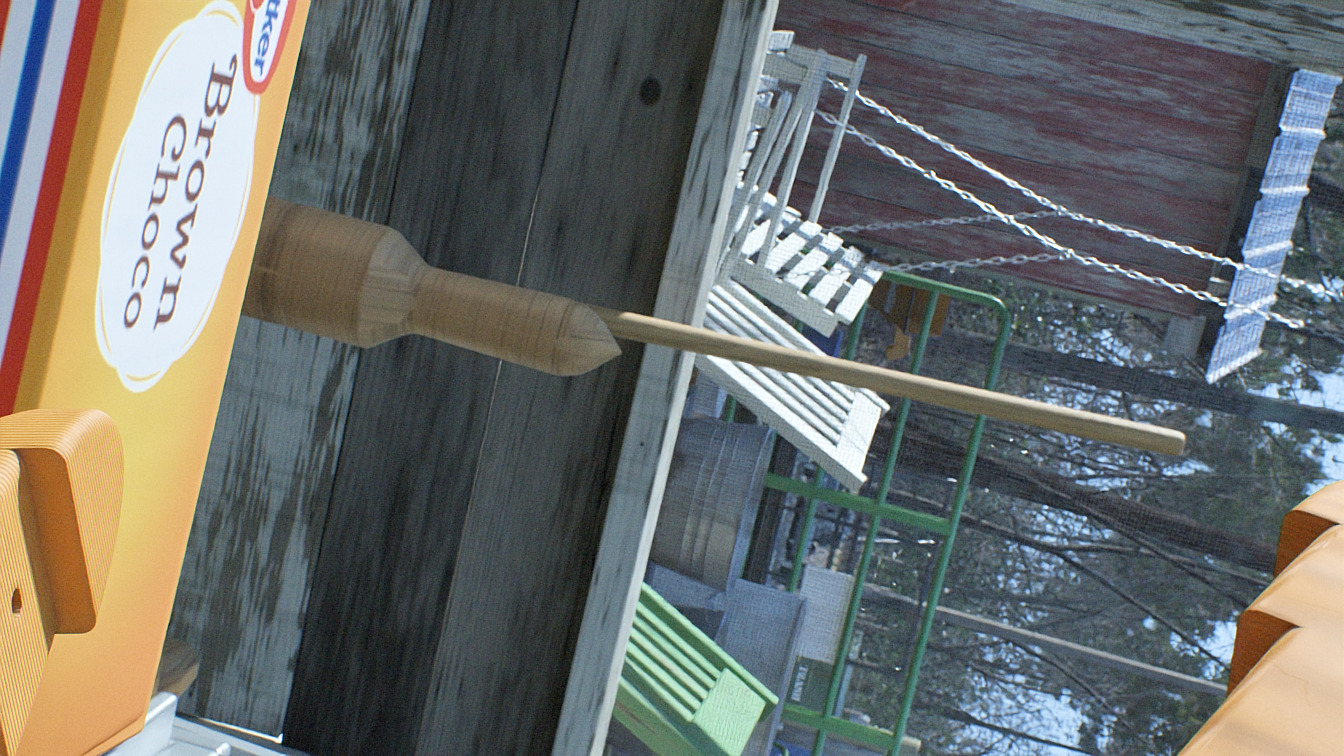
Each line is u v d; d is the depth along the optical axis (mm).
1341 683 89
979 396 1951
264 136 284
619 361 2064
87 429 114
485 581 2123
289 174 2092
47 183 234
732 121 1954
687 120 2017
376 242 742
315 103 2077
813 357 1935
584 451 2085
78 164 233
